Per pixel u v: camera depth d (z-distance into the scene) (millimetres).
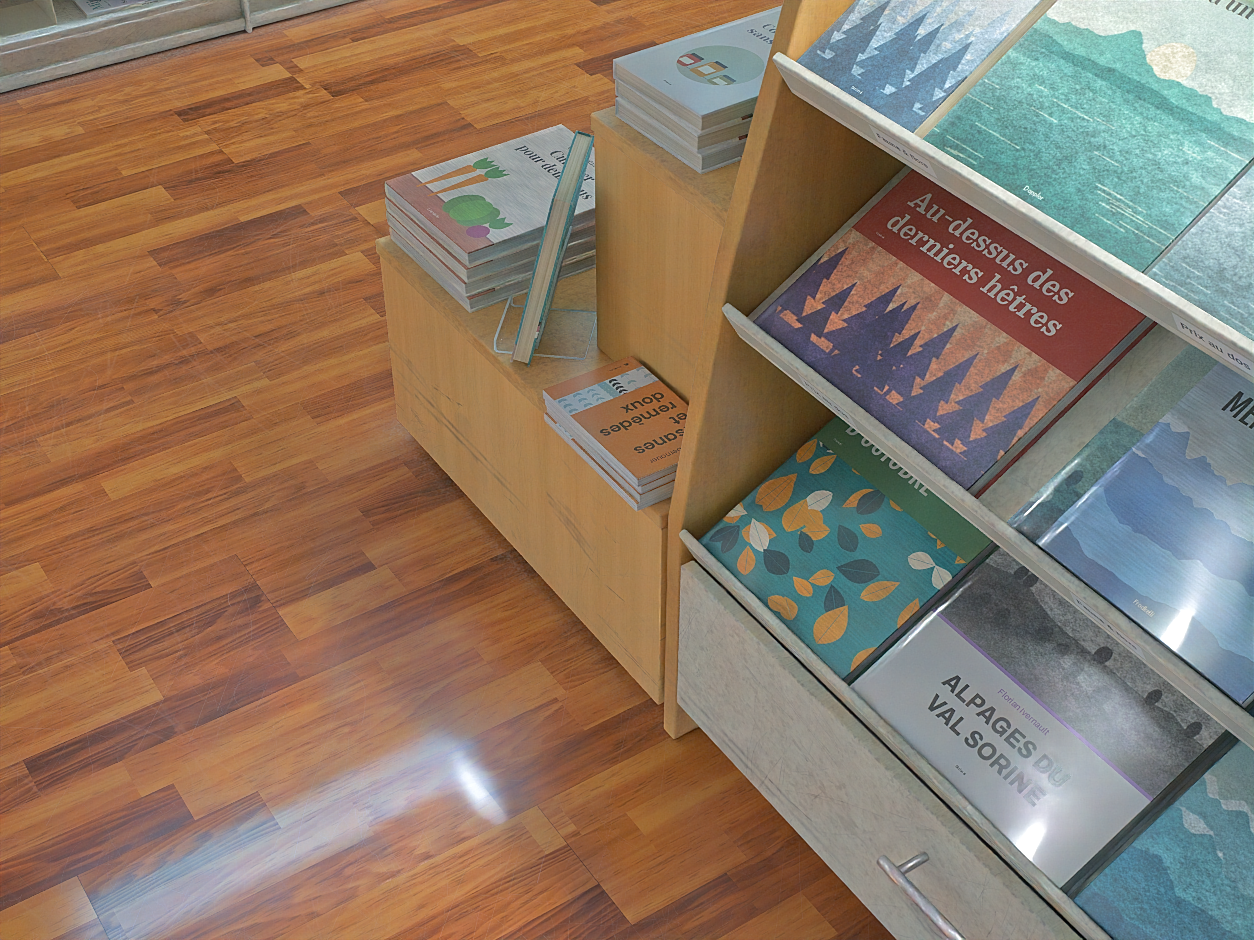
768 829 1902
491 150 2252
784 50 1517
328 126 3161
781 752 1774
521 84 3293
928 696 1590
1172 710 1493
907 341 1544
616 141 1839
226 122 3173
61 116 3190
